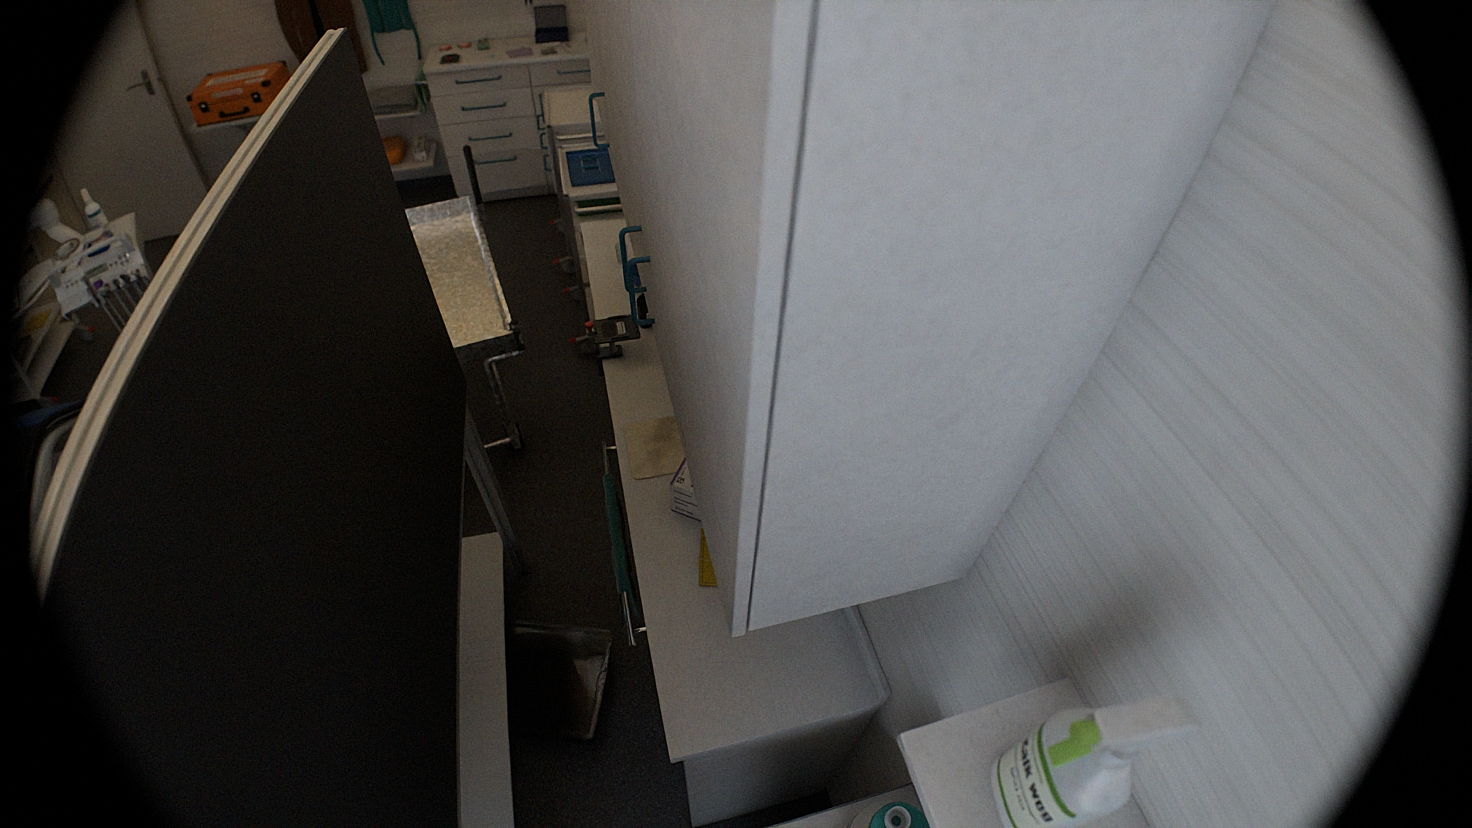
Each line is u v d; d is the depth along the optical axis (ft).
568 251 11.059
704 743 3.680
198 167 11.459
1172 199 1.401
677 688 3.900
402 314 3.830
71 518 1.108
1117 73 1.124
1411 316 0.952
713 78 1.349
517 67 11.246
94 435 1.260
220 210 1.925
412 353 3.928
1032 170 1.242
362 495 2.801
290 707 1.859
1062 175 1.270
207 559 1.597
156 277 1.670
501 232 12.363
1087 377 1.842
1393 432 1.015
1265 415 1.295
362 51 11.129
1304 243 1.146
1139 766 1.792
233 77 10.203
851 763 4.847
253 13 10.249
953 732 1.963
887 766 4.043
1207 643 1.514
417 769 2.782
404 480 3.415
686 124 1.733
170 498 1.483
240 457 1.857
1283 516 1.276
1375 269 1.010
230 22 10.206
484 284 7.508
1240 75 1.189
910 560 2.429
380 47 11.391
